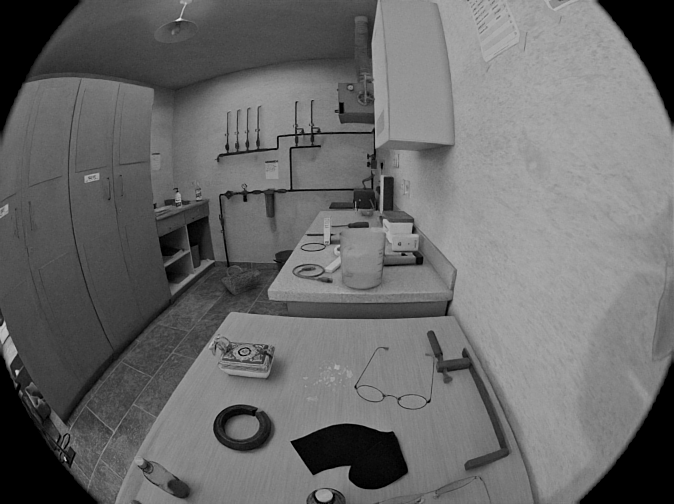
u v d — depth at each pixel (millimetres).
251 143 2642
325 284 690
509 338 339
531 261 301
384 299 641
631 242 98
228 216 2917
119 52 897
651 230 63
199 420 282
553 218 246
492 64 319
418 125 585
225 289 2522
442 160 705
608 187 131
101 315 1129
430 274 733
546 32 134
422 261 808
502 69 293
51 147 538
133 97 1261
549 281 253
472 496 141
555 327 224
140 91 1324
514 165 335
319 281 709
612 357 99
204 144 2656
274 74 2377
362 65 1510
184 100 2471
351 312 663
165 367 1307
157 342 1543
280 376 411
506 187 370
